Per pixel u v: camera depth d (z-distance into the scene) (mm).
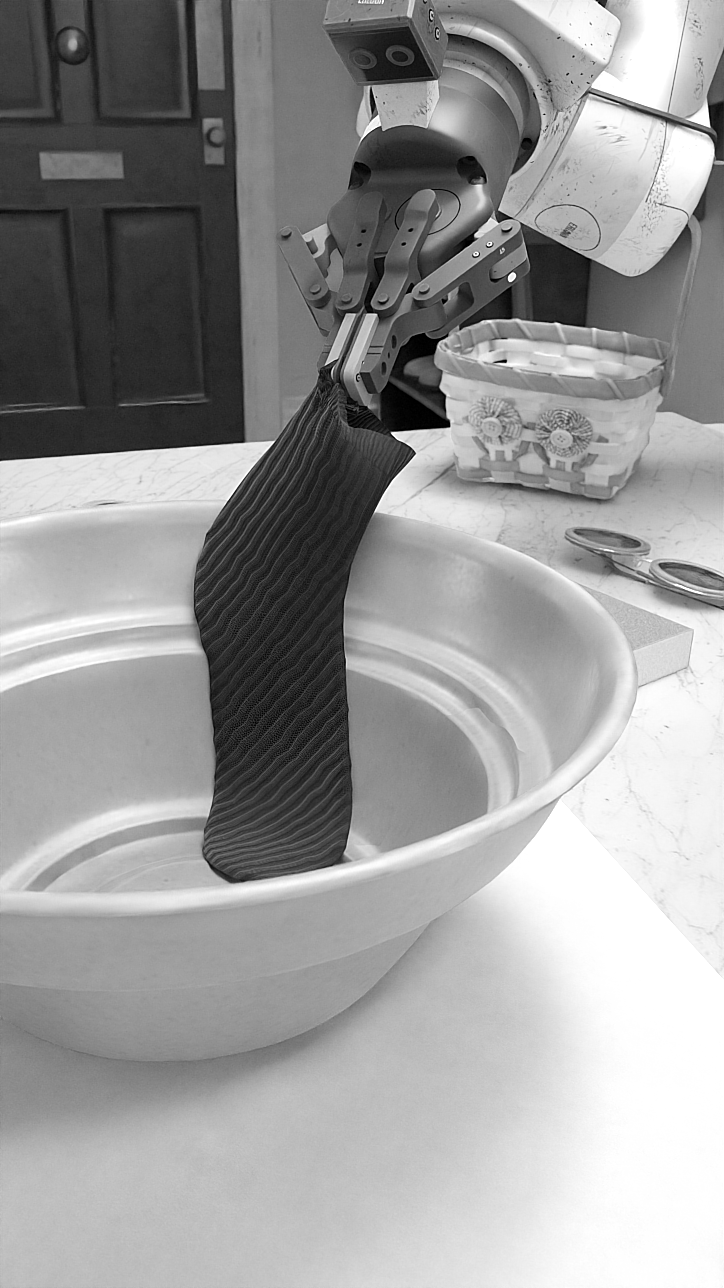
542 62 595
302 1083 414
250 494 556
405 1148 389
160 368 3627
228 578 557
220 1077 416
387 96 565
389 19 517
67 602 557
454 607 531
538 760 445
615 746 635
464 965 472
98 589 563
